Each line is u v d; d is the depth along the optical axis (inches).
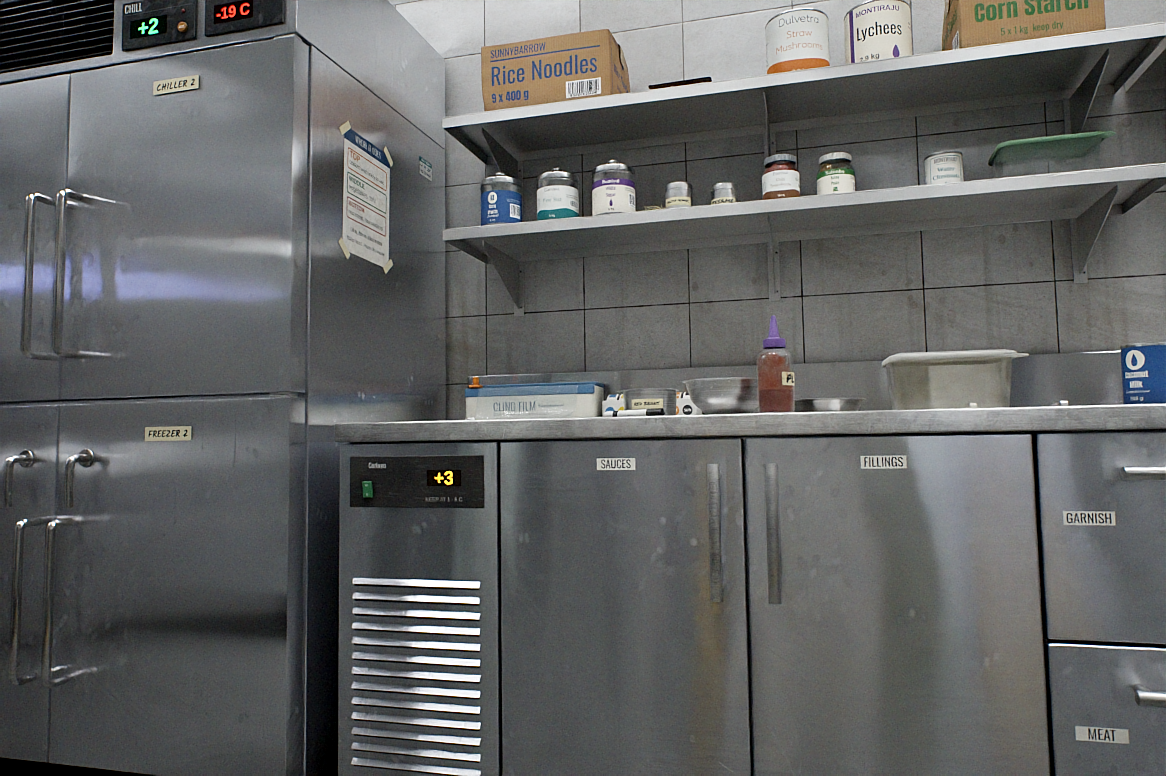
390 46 82.73
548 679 60.52
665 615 58.51
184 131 69.48
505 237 85.32
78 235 71.84
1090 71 72.25
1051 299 77.66
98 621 68.48
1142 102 76.70
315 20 69.96
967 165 80.47
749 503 57.45
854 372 81.14
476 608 62.42
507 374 92.07
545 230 79.28
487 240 86.47
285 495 64.53
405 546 64.36
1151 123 76.38
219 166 68.25
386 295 80.23
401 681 63.68
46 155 73.48
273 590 64.22
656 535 59.07
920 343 80.55
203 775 64.86
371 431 65.31
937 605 53.76
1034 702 51.87
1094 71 71.28
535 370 91.20
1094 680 51.06
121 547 68.34
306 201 68.12
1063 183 67.27
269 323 65.97
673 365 87.04
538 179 82.94
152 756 66.27
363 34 77.65
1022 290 78.39
